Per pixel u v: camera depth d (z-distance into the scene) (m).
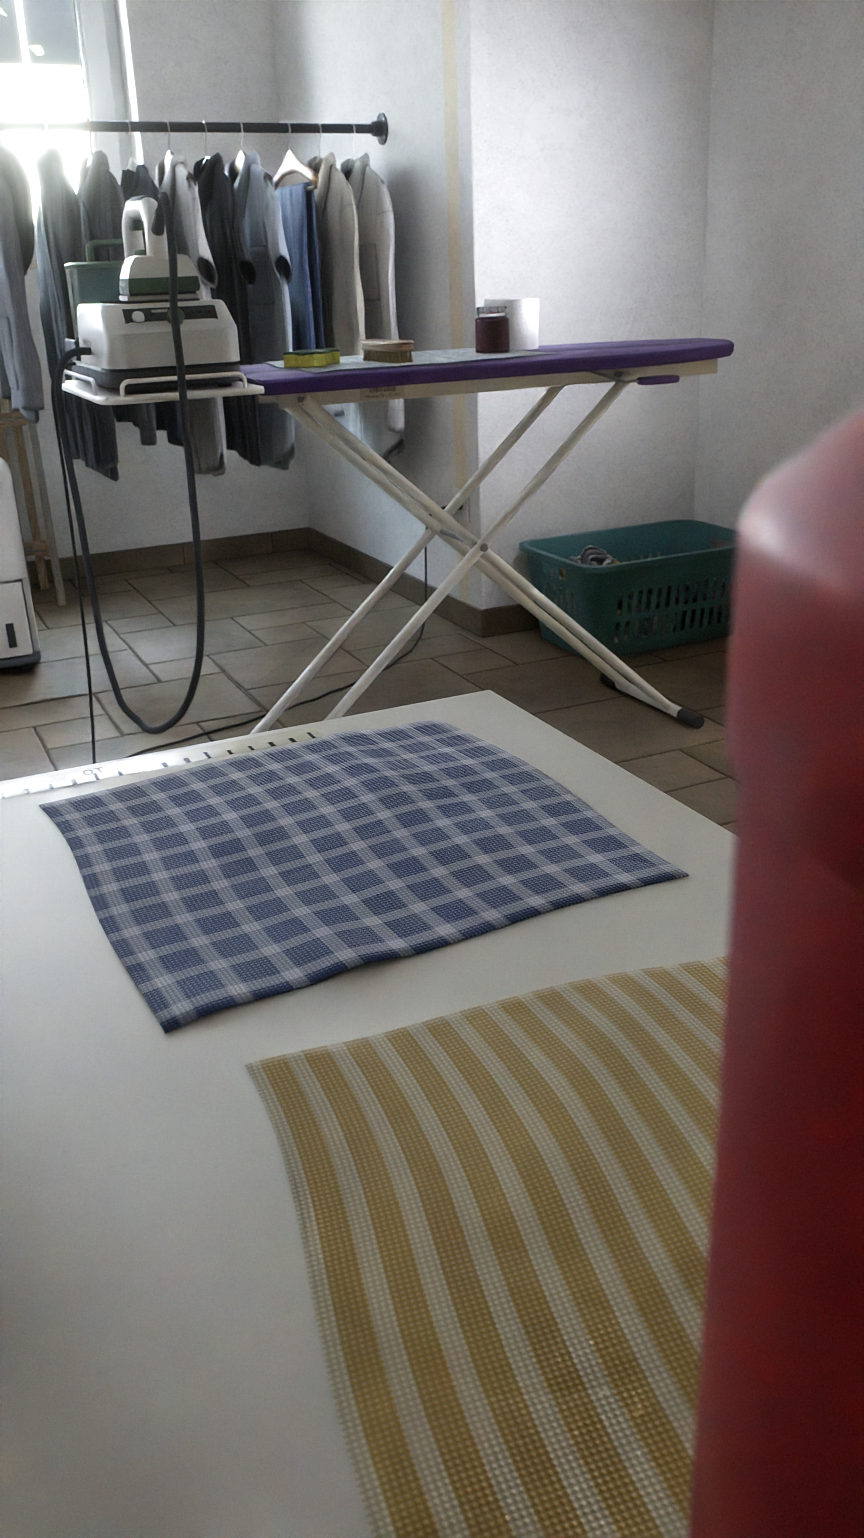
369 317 3.433
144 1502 0.216
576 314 3.224
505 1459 0.221
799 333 3.064
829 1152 0.075
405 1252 0.269
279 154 4.091
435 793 0.503
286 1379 0.240
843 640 0.064
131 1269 0.268
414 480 3.643
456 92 2.975
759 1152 0.084
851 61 2.747
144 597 3.993
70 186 2.899
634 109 3.103
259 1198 0.287
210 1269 0.267
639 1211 0.278
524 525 3.369
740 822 0.086
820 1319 0.079
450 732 0.567
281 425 3.336
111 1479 0.221
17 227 2.969
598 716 2.803
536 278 3.142
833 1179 0.075
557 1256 0.266
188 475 1.975
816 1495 0.083
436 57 3.029
